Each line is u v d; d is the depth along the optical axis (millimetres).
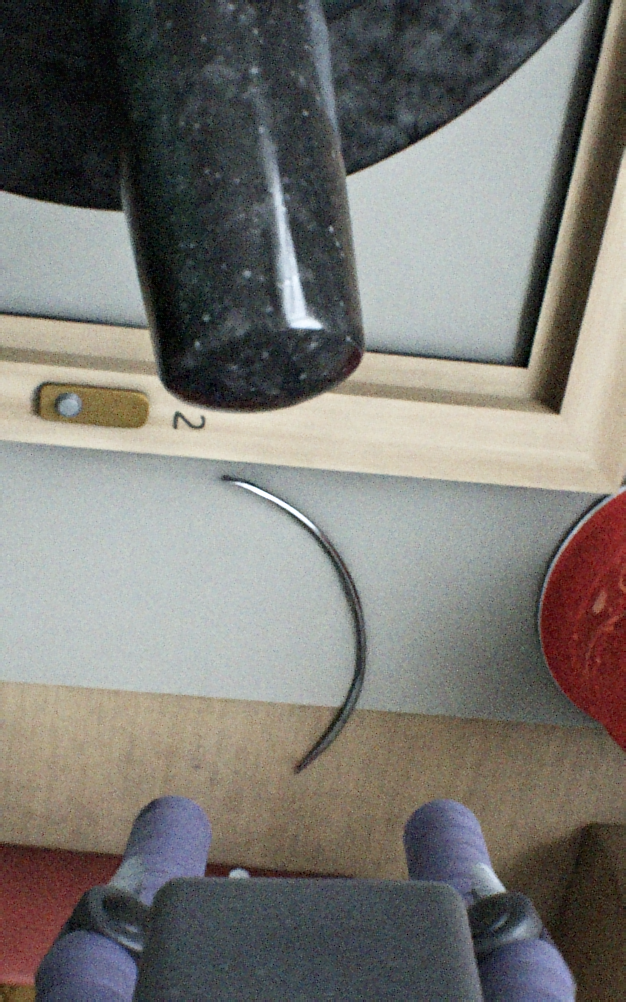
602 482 362
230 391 188
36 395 337
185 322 183
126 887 245
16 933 379
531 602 390
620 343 346
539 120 334
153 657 386
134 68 191
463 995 142
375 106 228
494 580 386
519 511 378
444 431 351
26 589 373
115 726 395
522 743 411
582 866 425
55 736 394
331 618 386
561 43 327
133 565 373
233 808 411
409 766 410
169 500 366
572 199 338
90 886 398
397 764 410
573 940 427
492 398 355
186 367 185
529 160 338
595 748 414
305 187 186
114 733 396
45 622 378
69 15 235
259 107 187
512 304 353
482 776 414
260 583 379
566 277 346
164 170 187
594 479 361
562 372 353
